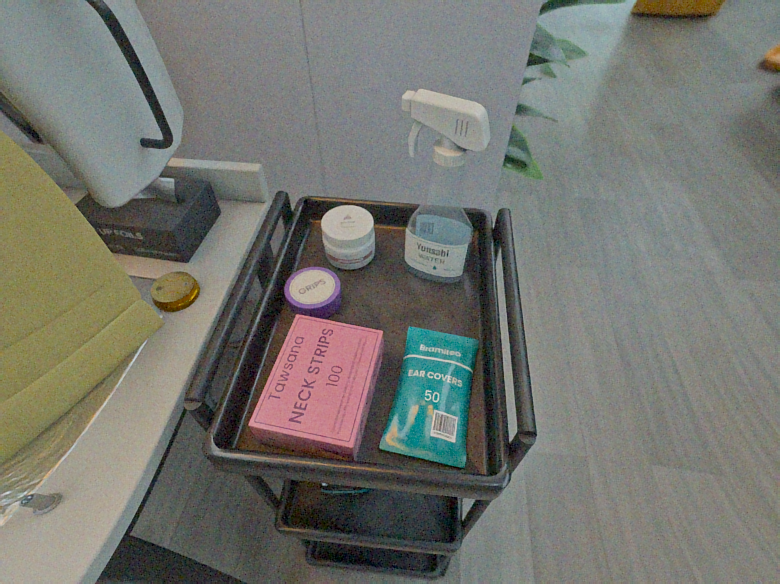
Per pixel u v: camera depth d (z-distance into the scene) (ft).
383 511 2.221
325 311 1.678
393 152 3.411
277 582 3.331
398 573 2.824
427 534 2.156
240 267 1.952
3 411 1.312
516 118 8.056
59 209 1.224
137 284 1.841
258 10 2.717
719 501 3.807
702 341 4.864
